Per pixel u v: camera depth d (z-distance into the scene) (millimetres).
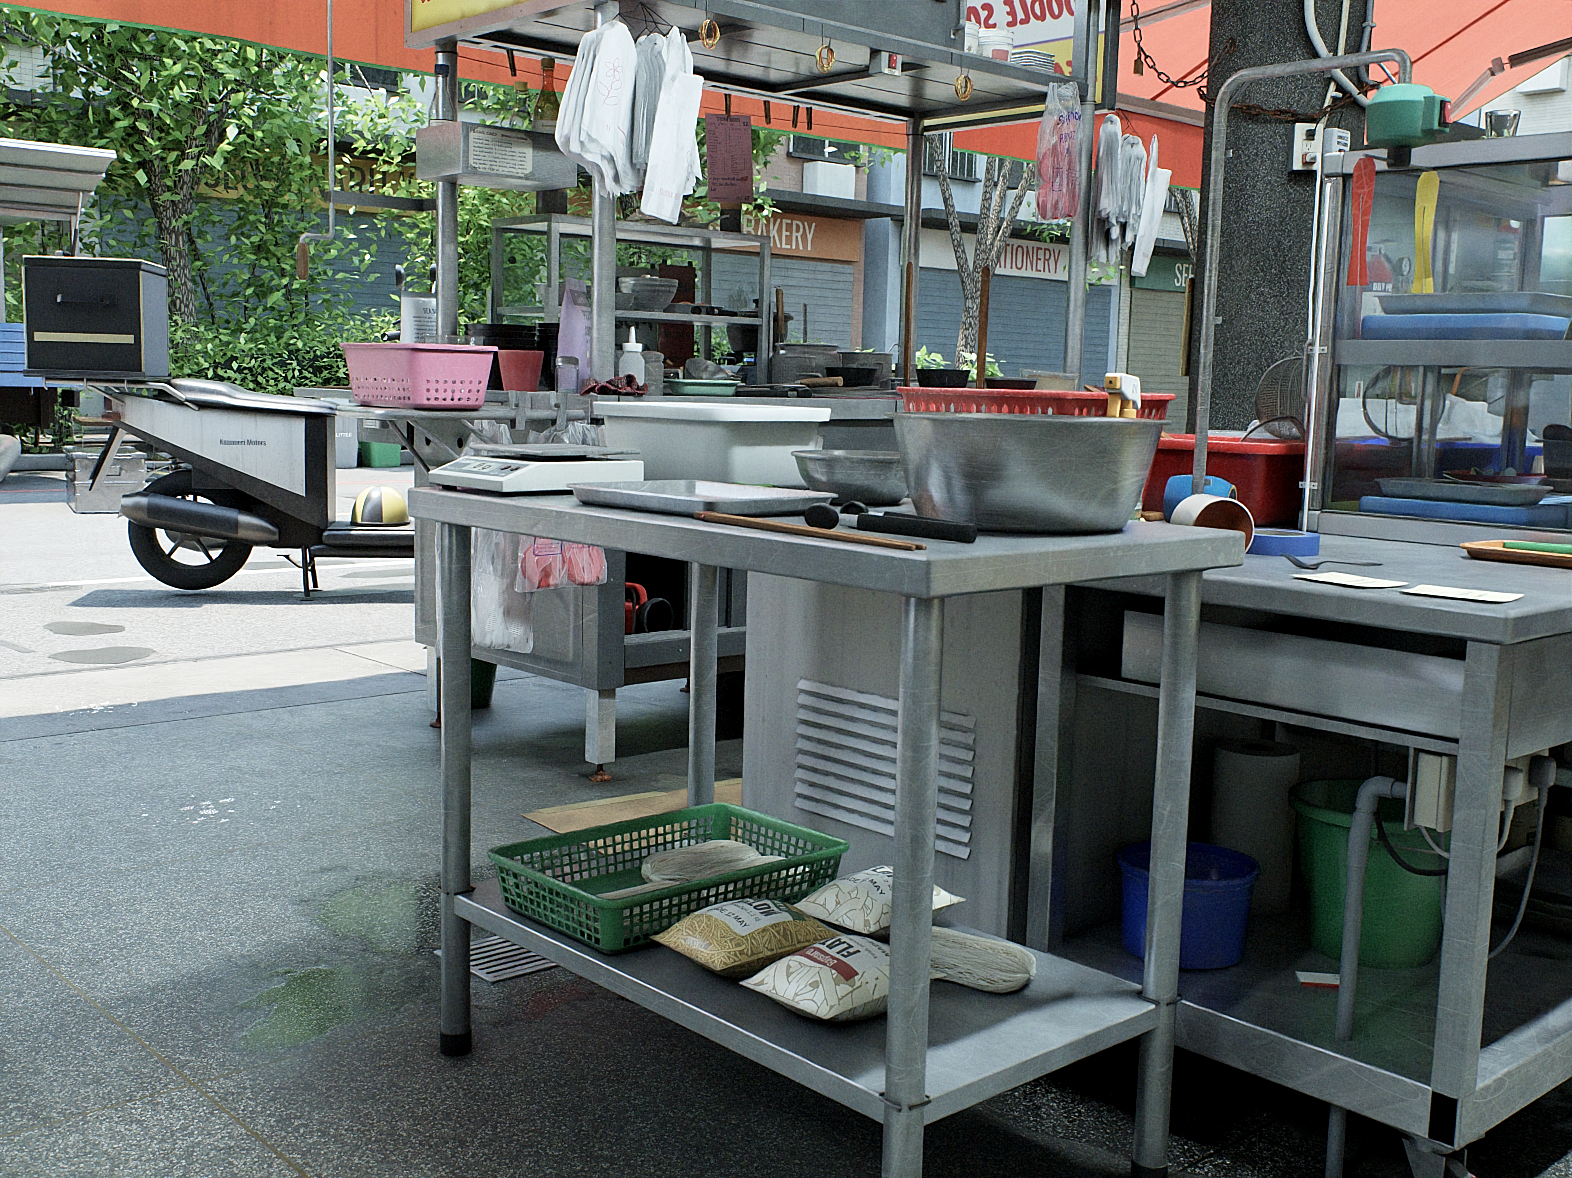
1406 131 1955
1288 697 1846
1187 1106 2038
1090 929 2177
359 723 4102
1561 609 1685
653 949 1914
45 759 3648
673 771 3692
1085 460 1604
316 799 3372
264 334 15334
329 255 15763
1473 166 2227
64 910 2651
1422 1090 1718
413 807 3330
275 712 4206
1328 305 2392
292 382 14778
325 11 4752
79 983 2343
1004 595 2096
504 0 3575
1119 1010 1765
